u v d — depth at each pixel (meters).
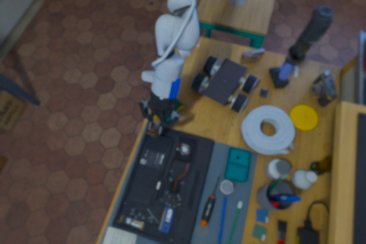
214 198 0.730
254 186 0.759
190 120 0.861
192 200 0.724
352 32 1.959
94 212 1.503
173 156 0.784
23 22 2.194
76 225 1.478
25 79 1.938
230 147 0.796
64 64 1.979
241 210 0.731
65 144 1.699
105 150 1.666
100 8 2.216
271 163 0.733
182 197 0.739
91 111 1.790
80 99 1.837
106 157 1.642
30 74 1.956
